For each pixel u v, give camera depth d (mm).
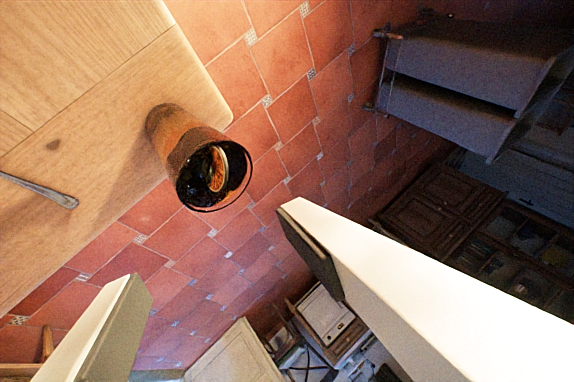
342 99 1760
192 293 1964
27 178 309
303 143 1772
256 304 2742
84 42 274
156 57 319
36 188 314
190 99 372
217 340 2627
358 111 1940
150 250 1496
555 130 3415
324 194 2319
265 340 3177
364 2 1427
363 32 1542
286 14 1204
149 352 2057
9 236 332
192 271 1821
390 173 2934
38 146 299
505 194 2922
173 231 1519
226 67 1174
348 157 2215
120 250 1377
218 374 2469
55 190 331
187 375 2567
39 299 1256
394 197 3452
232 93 1261
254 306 2740
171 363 2362
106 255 1342
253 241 2064
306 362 3129
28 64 259
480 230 2897
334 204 2540
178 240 1581
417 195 3276
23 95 269
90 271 1338
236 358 2479
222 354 2553
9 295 373
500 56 1161
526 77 1116
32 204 327
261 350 2442
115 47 291
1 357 1307
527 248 2927
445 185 3218
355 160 2313
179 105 367
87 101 303
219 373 2470
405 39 1440
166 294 1792
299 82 1465
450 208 3058
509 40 1211
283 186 1903
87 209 371
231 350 2533
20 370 1118
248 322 2649
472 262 2893
